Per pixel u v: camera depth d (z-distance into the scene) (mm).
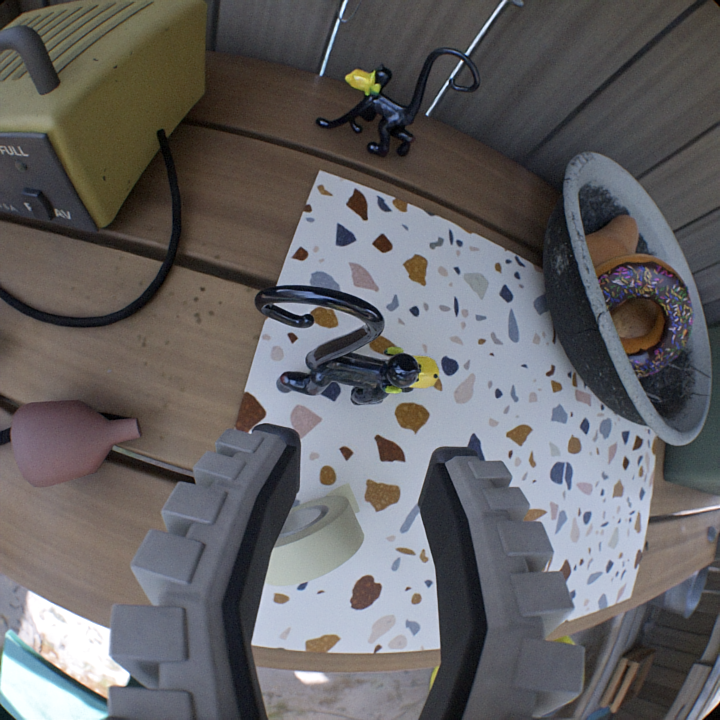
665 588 270
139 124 142
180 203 181
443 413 215
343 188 230
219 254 195
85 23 87
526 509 67
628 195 237
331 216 222
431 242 243
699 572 805
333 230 220
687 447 270
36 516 124
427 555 190
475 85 169
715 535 338
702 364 218
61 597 116
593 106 215
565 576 219
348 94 263
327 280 210
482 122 282
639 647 839
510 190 295
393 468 197
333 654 159
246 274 202
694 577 720
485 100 256
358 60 243
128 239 181
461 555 57
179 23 115
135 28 97
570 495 235
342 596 170
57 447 110
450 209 273
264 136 229
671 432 157
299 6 189
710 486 264
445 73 239
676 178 237
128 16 96
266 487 69
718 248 285
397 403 207
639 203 239
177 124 186
